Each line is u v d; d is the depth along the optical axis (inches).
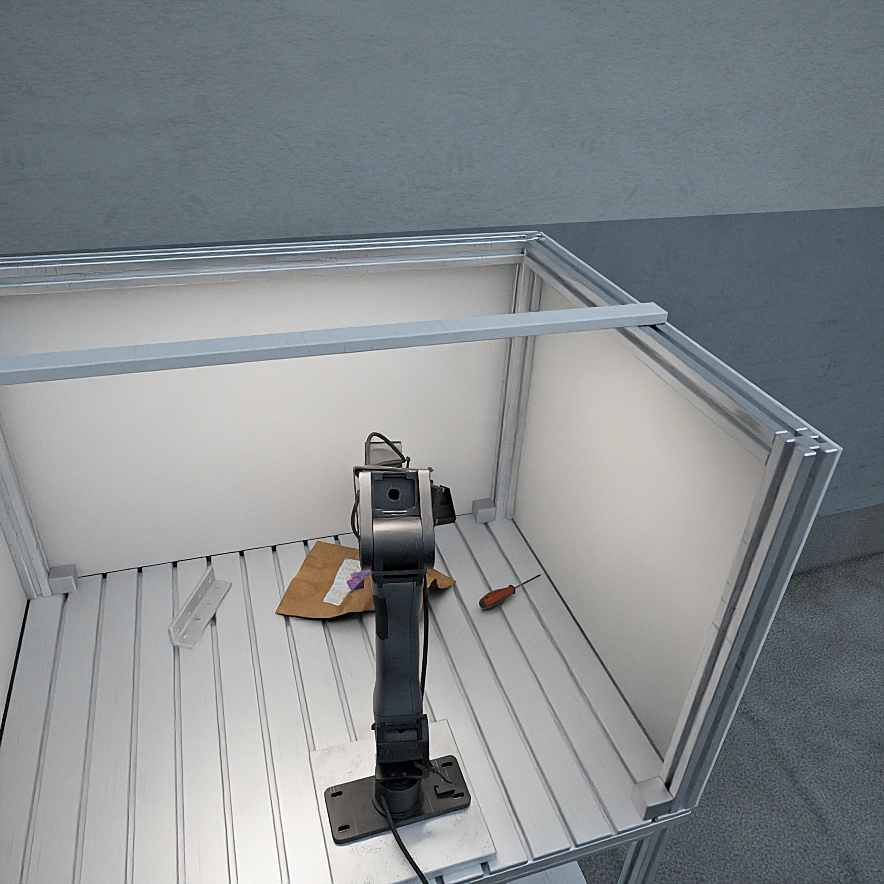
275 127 48.18
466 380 53.82
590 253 61.24
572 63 52.43
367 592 50.25
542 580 54.51
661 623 40.71
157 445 48.92
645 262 63.55
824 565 99.31
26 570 49.07
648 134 57.30
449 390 53.82
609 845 39.16
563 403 48.95
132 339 44.69
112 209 47.51
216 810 38.47
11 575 47.59
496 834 38.12
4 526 46.87
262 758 41.14
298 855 36.72
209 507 52.76
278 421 50.79
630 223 61.00
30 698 43.70
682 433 36.61
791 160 63.02
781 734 76.59
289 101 47.64
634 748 42.83
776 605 31.70
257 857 36.54
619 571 44.54
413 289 48.69
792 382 77.90
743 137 60.27
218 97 46.17
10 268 39.09
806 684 82.33
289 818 38.31
